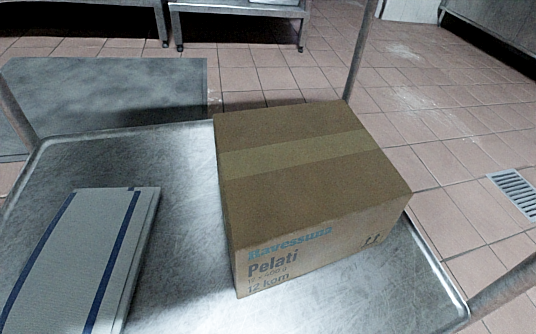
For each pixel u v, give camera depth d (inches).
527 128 49.35
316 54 57.92
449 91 55.55
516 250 28.20
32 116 30.76
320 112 17.66
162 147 19.72
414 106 48.00
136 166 18.06
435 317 13.96
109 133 19.59
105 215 14.38
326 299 13.81
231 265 13.36
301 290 13.95
